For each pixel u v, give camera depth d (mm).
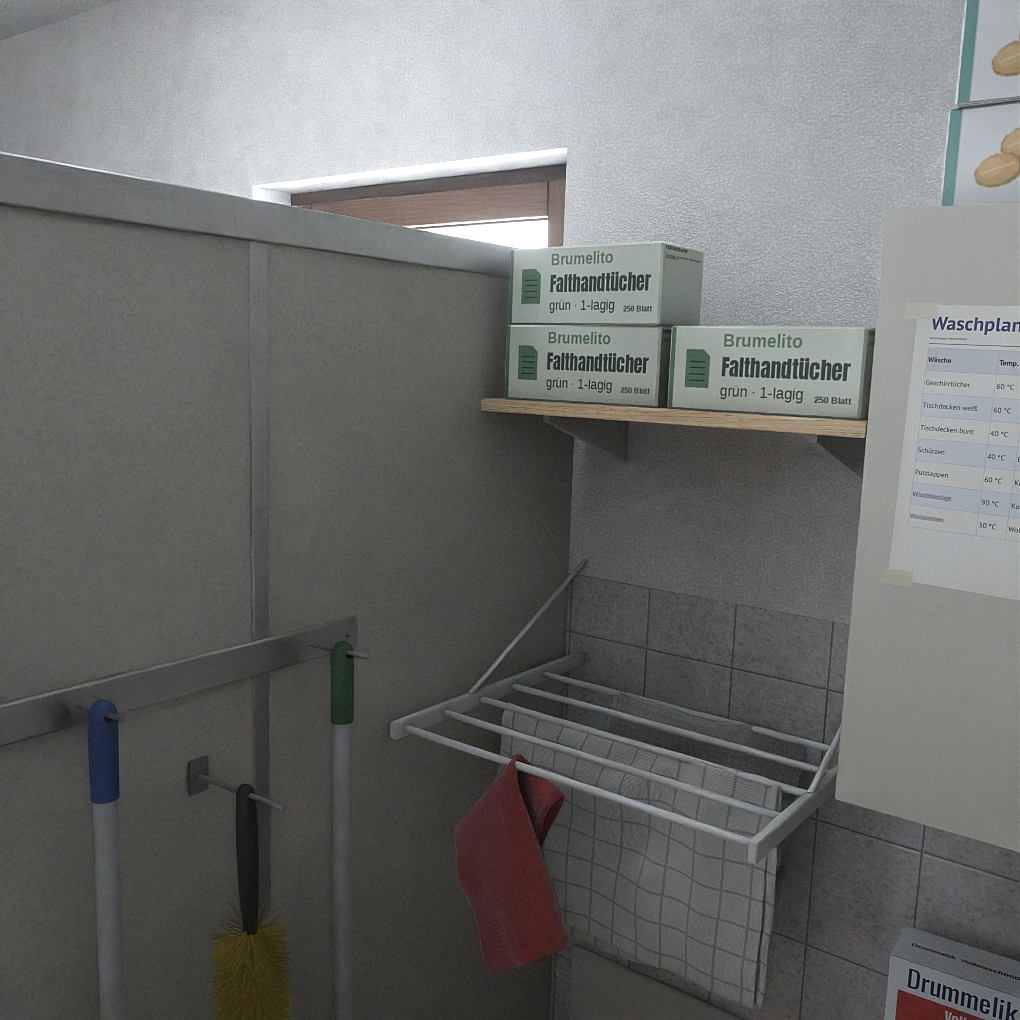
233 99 2104
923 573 1031
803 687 1463
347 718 1196
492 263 1427
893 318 1024
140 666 1053
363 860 1368
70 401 957
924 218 996
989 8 984
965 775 1027
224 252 1075
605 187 1585
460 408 1418
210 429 1088
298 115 1990
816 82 1369
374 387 1278
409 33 1796
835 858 1460
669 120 1507
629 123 1548
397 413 1317
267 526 1161
